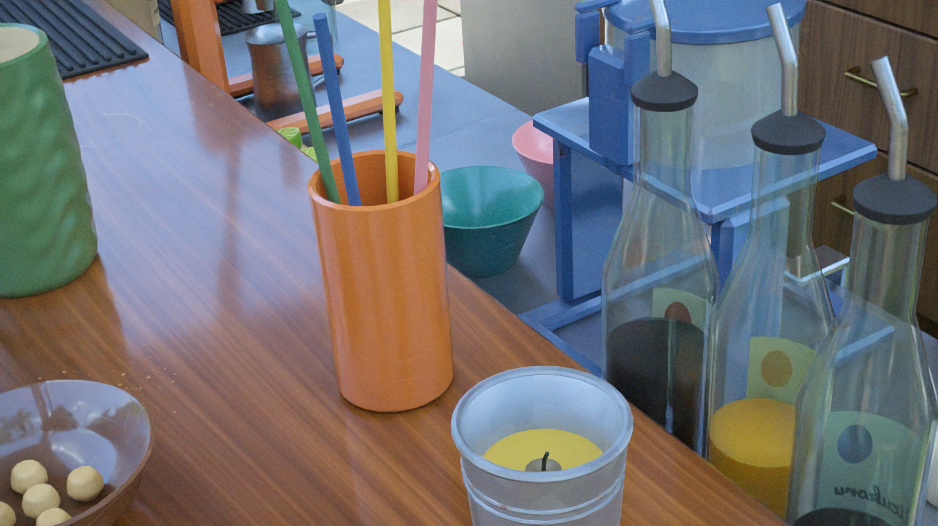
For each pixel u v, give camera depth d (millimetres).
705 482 549
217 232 776
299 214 790
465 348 650
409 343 584
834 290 988
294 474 571
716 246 777
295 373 640
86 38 1079
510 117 1313
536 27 3081
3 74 656
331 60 505
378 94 1327
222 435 599
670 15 755
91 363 658
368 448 584
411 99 1371
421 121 543
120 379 644
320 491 559
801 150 534
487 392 480
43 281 717
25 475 551
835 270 982
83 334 683
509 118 1311
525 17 3109
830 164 795
